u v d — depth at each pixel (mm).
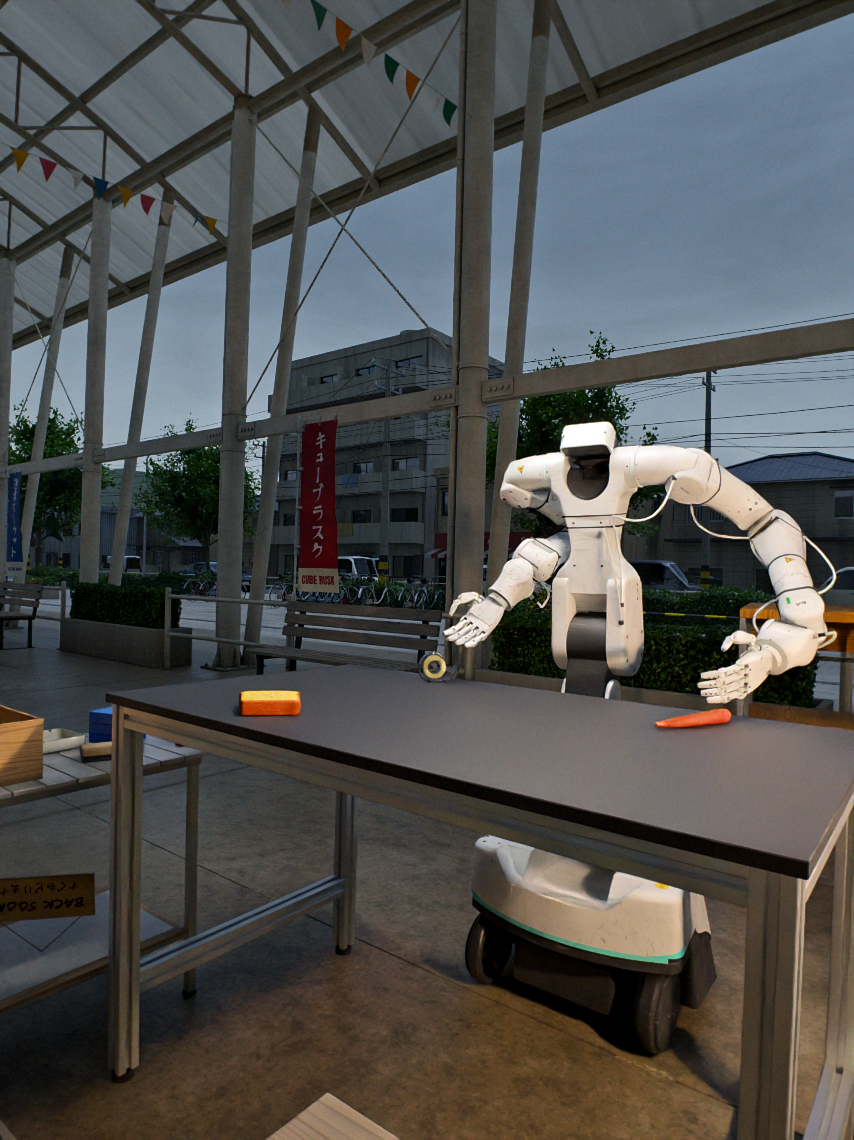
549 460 1814
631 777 933
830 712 3303
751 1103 691
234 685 1595
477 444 5650
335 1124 473
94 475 9494
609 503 1722
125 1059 1434
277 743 1120
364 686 1633
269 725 1192
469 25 5720
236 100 7599
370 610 5481
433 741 1110
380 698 1481
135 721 1405
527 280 6216
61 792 1487
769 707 3405
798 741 1166
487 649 5905
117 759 1445
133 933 1447
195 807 1750
